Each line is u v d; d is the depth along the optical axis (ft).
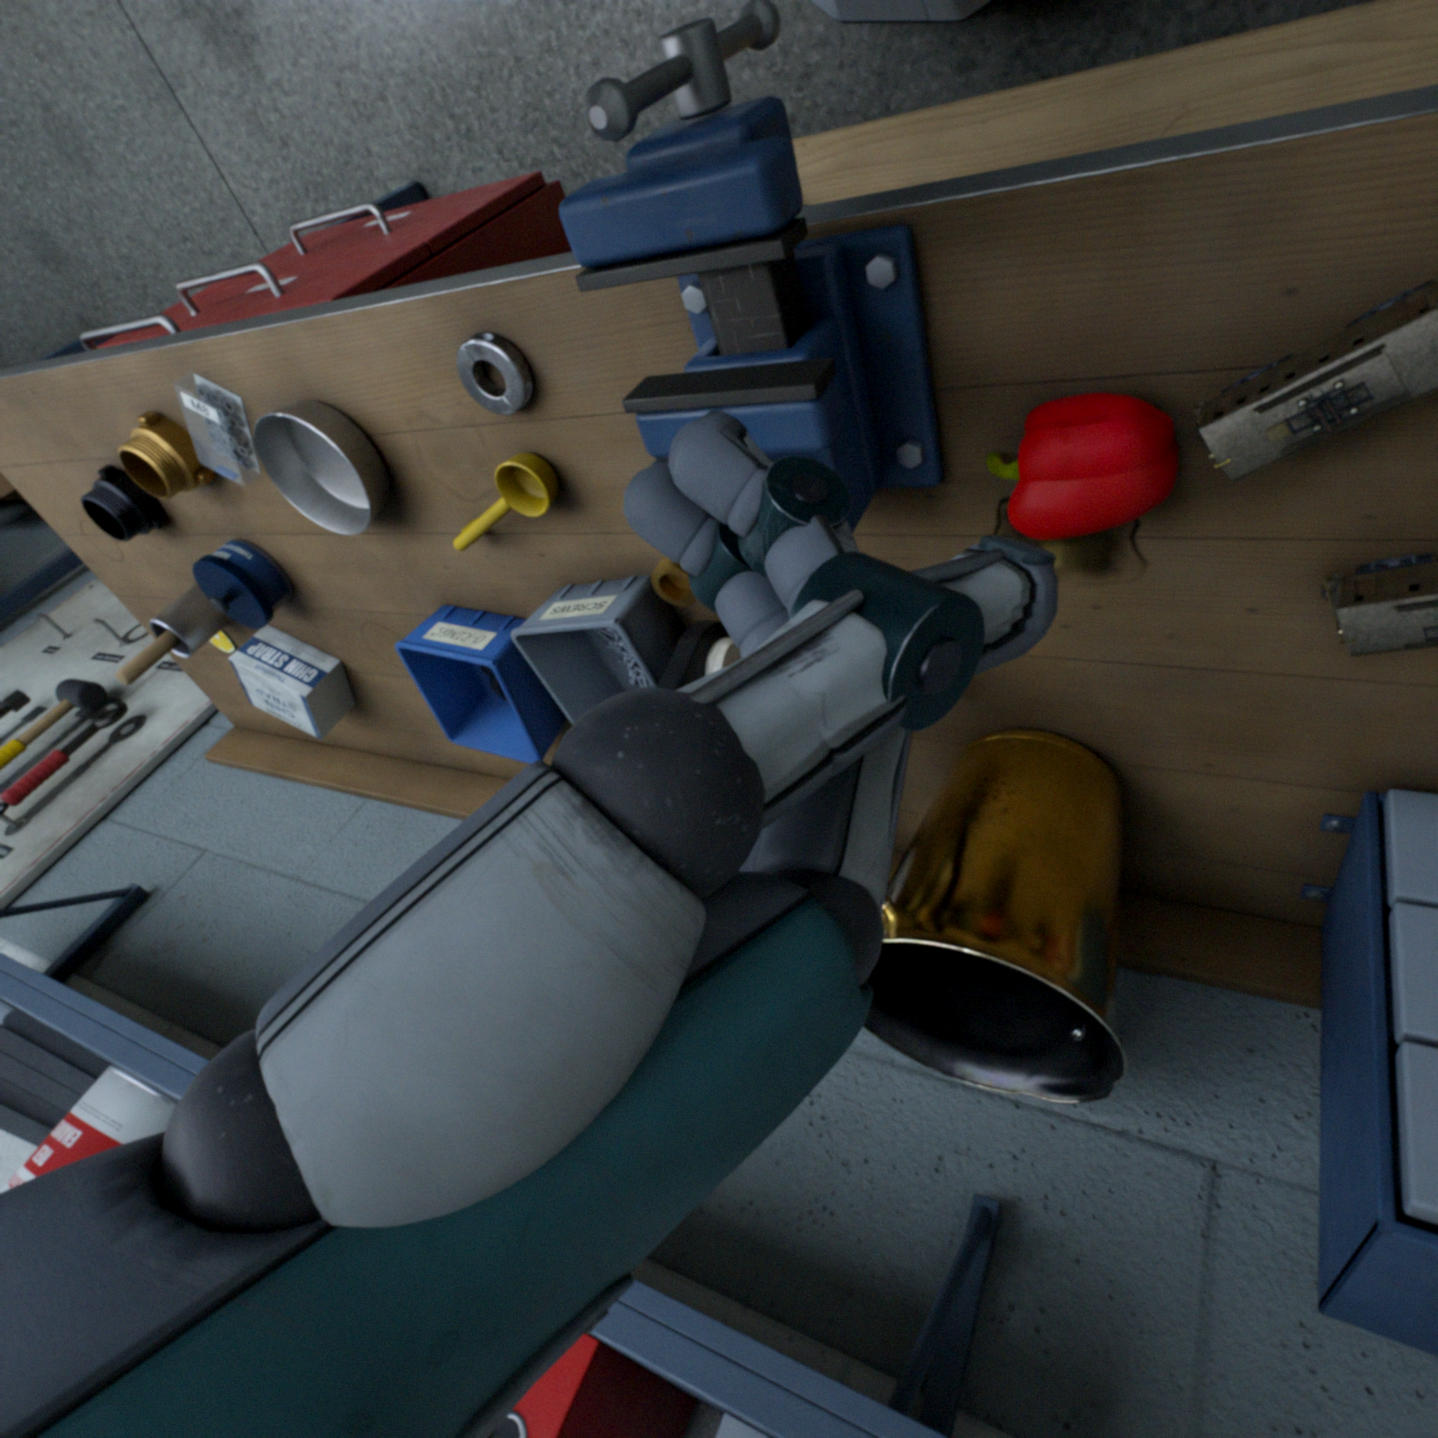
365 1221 0.227
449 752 3.889
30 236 7.093
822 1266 2.197
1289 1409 1.772
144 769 4.806
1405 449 1.461
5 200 6.904
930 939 1.819
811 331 1.541
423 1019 0.232
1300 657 1.821
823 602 0.326
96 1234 0.219
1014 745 2.239
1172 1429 1.799
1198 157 1.306
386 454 2.597
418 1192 0.229
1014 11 3.517
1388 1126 1.517
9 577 8.168
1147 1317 1.940
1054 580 0.364
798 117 4.129
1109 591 1.904
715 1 3.928
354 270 3.306
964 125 3.322
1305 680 1.854
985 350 1.642
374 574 3.099
